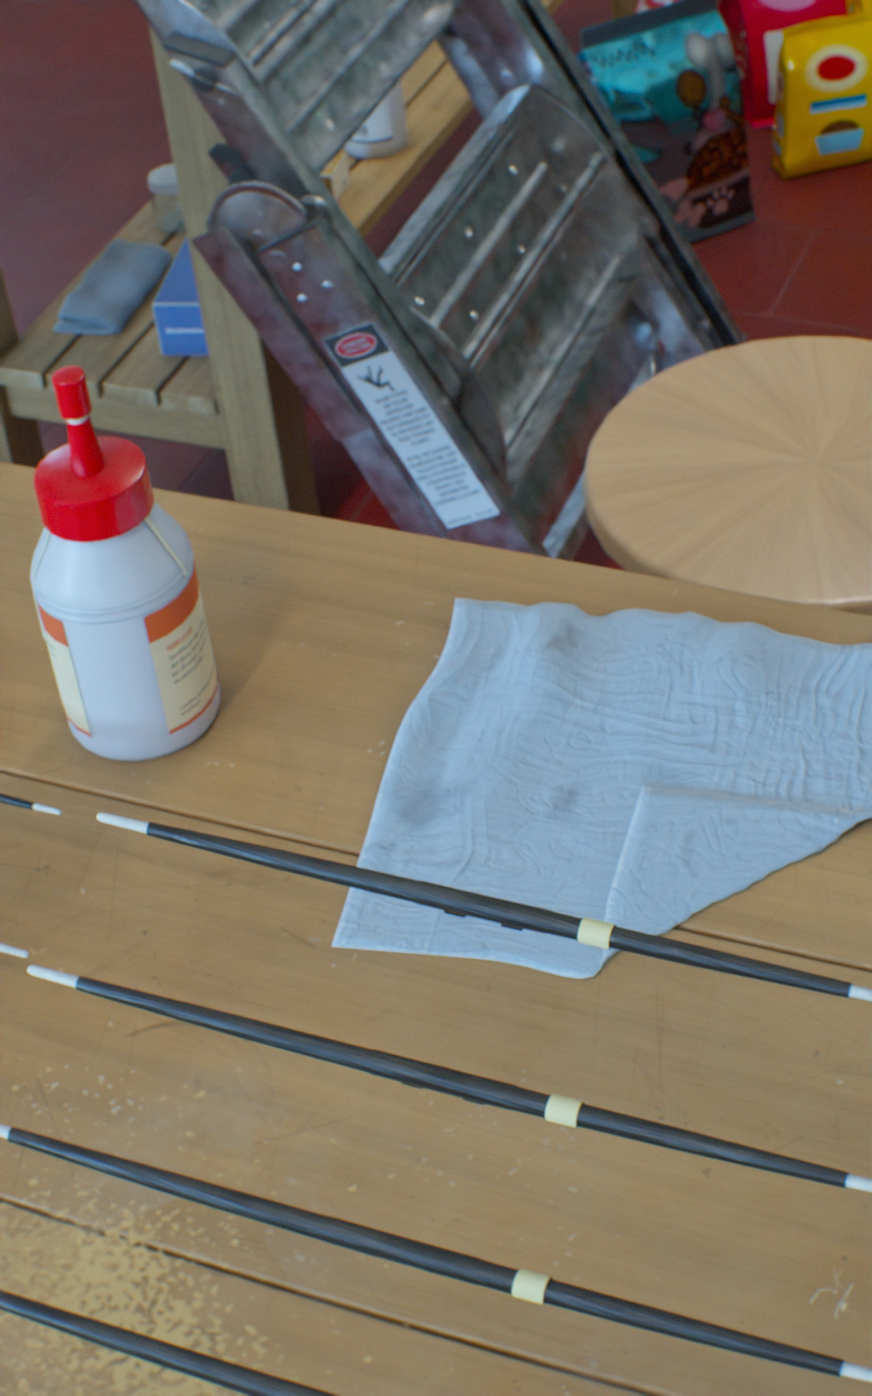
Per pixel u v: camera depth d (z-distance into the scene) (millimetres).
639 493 1637
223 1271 781
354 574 1043
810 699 954
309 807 938
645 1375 732
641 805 918
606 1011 846
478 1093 617
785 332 2707
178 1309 767
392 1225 785
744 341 2446
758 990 846
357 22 2153
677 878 888
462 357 2041
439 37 2319
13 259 3002
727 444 1671
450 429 2021
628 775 932
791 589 1546
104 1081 843
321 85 2071
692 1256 764
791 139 2924
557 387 2253
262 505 2417
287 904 900
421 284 2115
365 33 2143
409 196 3016
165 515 933
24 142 3243
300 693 988
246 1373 626
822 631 986
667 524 1608
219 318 2279
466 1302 760
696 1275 758
